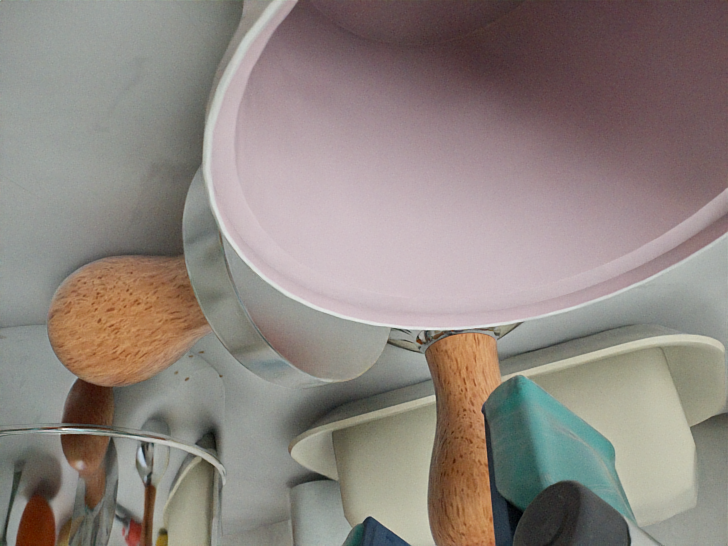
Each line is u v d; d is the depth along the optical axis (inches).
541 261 4.27
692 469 9.64
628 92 4.20
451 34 5.26
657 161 3.95
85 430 7.80
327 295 3.96
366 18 5.06
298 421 12.18
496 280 4.30
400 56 5.23
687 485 9.57
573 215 4.29
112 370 6.66
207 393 9.50
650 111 4.03
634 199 4.04
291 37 4.45
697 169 3.71
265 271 3.56
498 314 4.29
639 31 4.13
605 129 4.30
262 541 18.84
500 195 4.57
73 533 7.22
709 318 10.23
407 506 10.52
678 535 13.89
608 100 4.32
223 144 2.87
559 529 3.40
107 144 5.99
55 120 5.70
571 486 3.58
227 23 5.07
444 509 6.69
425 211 4.54
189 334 6.36
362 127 4.71
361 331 5.81
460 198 4.61
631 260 4.01
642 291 9.30
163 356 6.62
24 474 7.39
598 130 4.34
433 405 10.97
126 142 5.99
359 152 4.57
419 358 10.42
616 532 3.37
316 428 10.99
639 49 4.13
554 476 4.07
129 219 6.89
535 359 10.16
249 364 5.07
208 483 8.91
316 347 5.25
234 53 2.34
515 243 4.39
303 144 4.16
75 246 7.18
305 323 5.22
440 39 5.29
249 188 3.32
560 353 10.01
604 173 4.23
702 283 9.27
